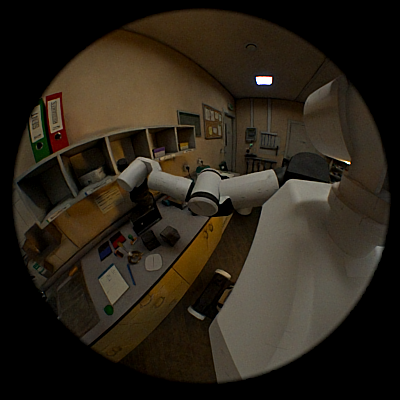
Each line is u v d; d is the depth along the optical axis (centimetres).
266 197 20.1
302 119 144.4
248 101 198.7
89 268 32.6
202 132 136.0
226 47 37.9
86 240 43.2
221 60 63.3
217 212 25.6
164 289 46.7
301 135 168.9
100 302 19.0
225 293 44.5
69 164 25.6
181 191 27.6
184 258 59.6
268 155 255.4
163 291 46.1
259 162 275.5
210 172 28.5
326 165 10.9
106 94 29.9
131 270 39.3
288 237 5.9
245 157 299.9
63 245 25.9
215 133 166.9
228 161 291.3
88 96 20.9
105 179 38.2
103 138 31.4
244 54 44.8
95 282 27.0
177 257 48.3
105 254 43.5
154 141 79.0
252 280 5.5
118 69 23.6
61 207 18.6
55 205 20.7
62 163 16.6
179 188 27.5
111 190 58.9
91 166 41.8
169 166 104.1
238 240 146.3
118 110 43.2
